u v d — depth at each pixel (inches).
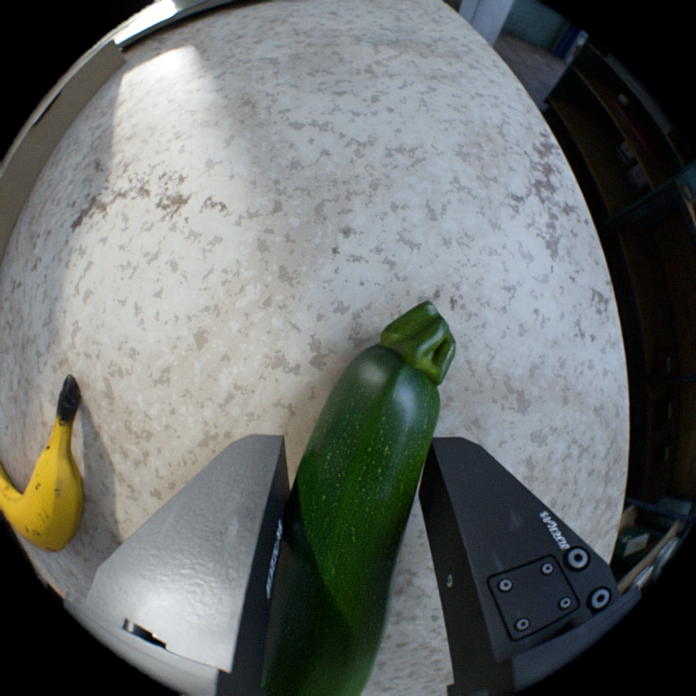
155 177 4.82
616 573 21.94
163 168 4.85
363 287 4.72
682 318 33.42
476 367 4.66
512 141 5.17
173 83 5.13
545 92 46.02
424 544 4.34
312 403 4.52
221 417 4.45
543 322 4.78
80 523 4.05
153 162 4.86
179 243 4.70
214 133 4.95
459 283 4.78
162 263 4.65
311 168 4.90
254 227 4.76
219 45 5.32
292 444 4.45
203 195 4.80
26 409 4.23
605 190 38.67
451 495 2.77
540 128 5.28
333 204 4.84
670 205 28.07
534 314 4.78
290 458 4.43
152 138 4.92
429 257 4.80
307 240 4.76
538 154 5.17
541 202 5.03
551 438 4.58
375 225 4.83
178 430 4.40
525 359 4.70
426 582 4.26
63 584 3.63
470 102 5.25
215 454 4.39
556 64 48.87
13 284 4.48
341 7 5.66
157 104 5.04
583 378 4.71
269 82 5.13
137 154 4.88
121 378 4.44
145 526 2.14
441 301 4.74
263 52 5.27
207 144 4.92
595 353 4.76
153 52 5.36
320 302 4.67
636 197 39.30
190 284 4.63
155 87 5.12
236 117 5.00
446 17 5.80
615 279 41.40
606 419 4.65
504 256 4.86
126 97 5.09
